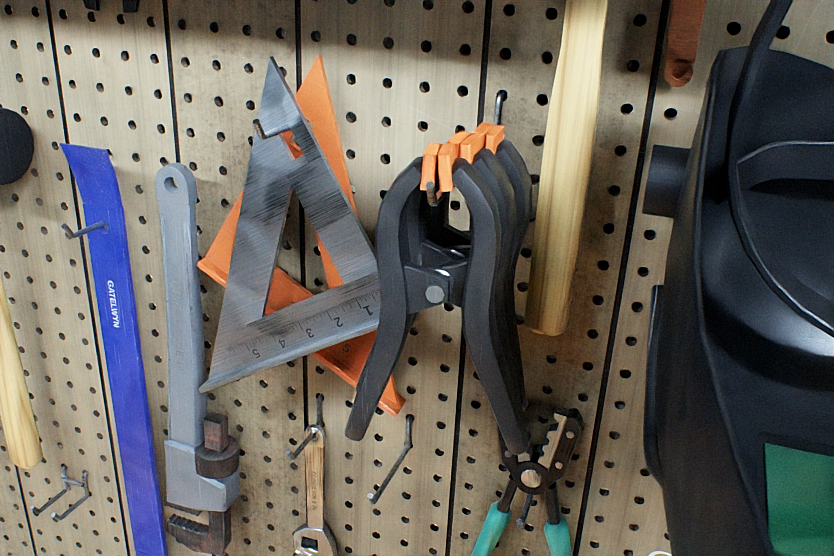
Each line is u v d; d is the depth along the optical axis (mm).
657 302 333
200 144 571
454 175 371
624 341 522
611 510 577
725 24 430
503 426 418
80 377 709
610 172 482
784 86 381
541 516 600
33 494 806
